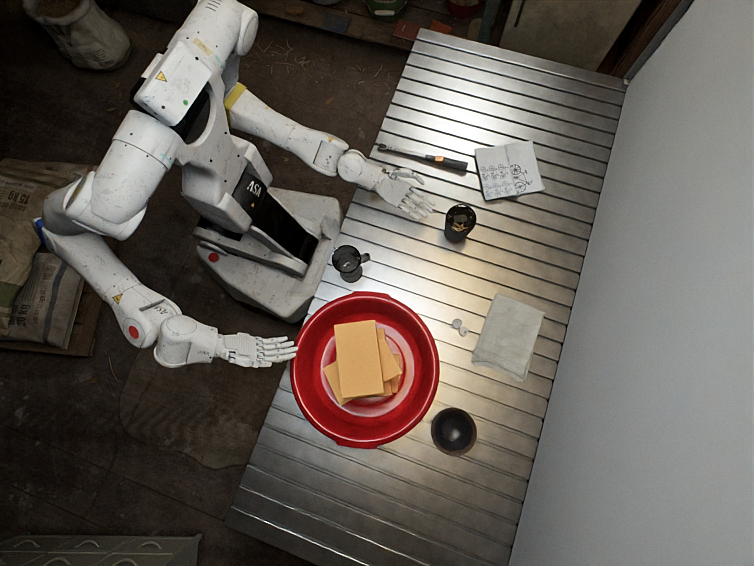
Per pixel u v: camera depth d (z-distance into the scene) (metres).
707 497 0.530
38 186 1.844
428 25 2.125
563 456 0.961
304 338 1.098
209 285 2.054
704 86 0.883
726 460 0.520
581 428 0.920
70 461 1.879
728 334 0.586
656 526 0.601
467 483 1.117
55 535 1.769
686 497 0.564
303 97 2.299
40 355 2.007
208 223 1.628
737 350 0.561
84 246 0.894
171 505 1.814
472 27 2.009
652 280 0.832
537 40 1.867
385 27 2.134
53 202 0.773
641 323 0.819
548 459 1.035
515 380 1.175
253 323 1.997
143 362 1.975
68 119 2.335
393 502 1.113
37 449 1.899
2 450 1.905
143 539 1.725
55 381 1.973
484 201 1.314
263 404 1.901
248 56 2.384
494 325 1.207
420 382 1.165
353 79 2.313
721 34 0.884
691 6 1.087
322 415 1.088
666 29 1.185
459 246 1.281
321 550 1.093
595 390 0.914
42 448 1.899
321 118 2.260
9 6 2.559
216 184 0.998
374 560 1.082
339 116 2.258
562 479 0.929
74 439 1.903
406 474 1.129
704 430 0.571
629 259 0.960
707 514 0.522
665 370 0.698
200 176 0.992
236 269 1.670
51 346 1.887
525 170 1.324
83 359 1.992
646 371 0.750
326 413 1.121
